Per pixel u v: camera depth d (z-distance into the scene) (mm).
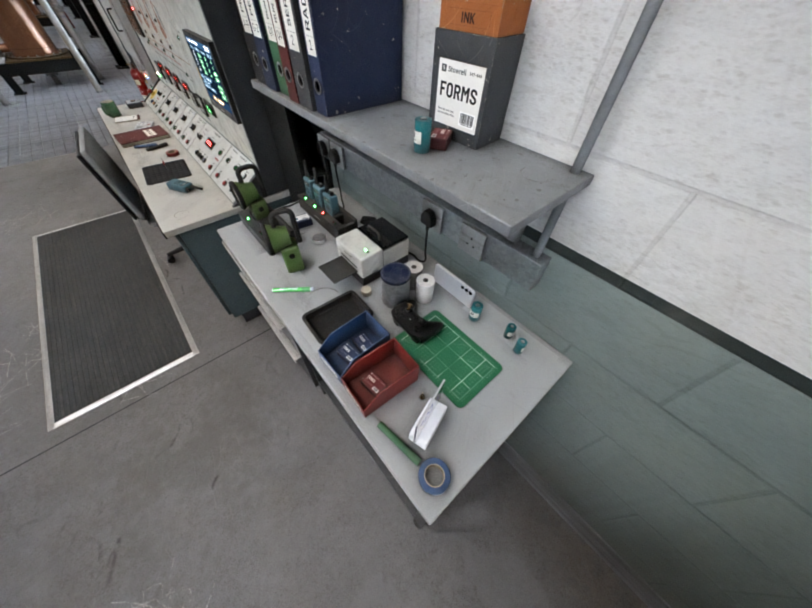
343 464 1400
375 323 824
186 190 1506
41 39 4639
